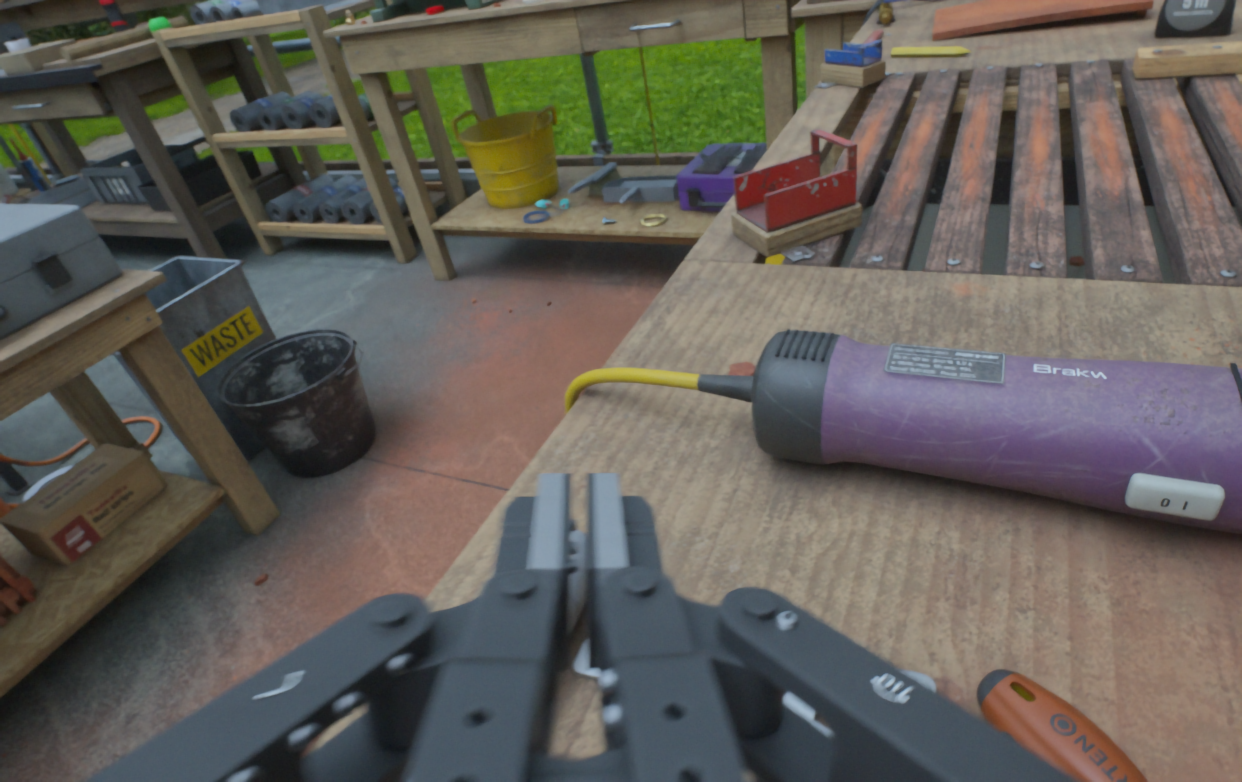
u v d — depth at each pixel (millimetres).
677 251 2435
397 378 2065
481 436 1773
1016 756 86
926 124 758
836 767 96
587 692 293
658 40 1709
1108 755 219
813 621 108
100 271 1299
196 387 1437
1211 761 236
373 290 2592
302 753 90
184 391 1416
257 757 84
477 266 2615
